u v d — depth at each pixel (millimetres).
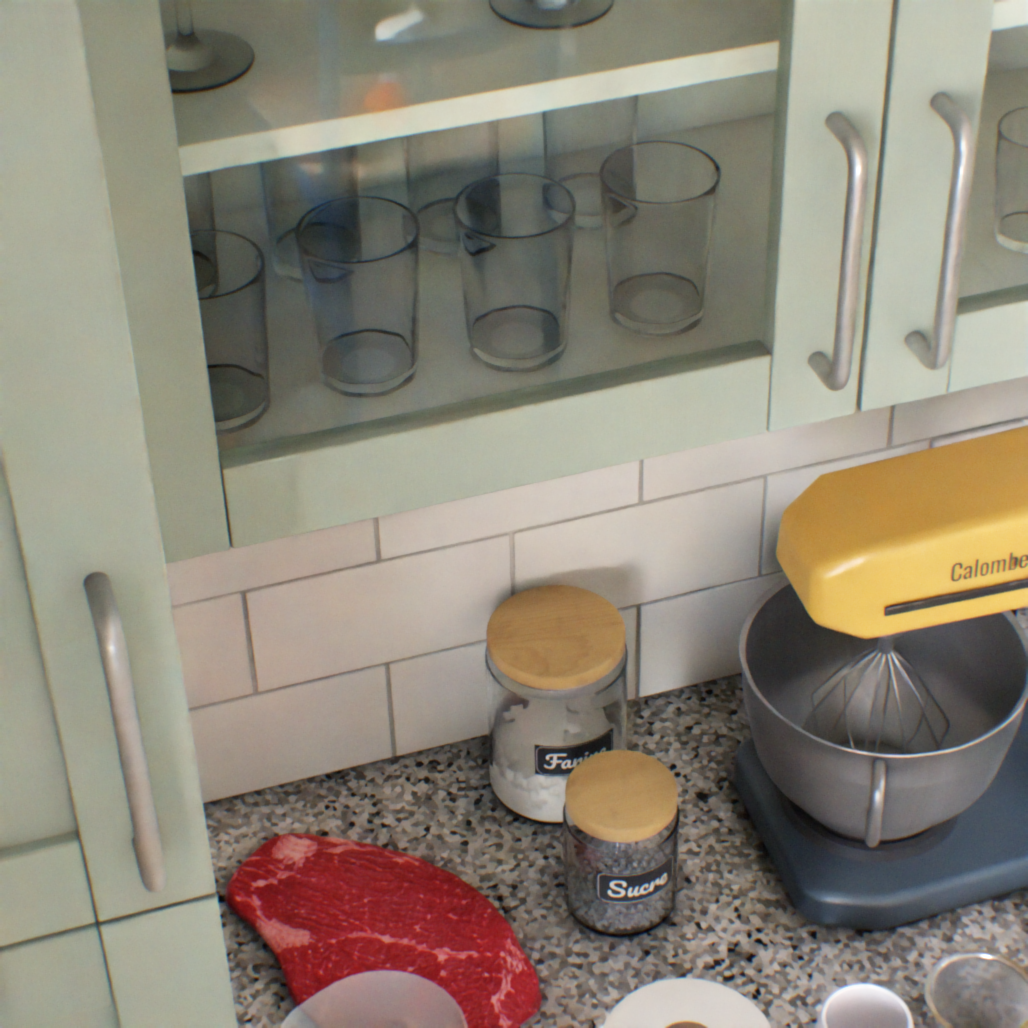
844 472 1671
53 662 986
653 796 1735
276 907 1797
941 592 1640
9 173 838
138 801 997
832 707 1877
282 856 1839
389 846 1867
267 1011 1740
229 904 1814
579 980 1757
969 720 1836
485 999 1723
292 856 1838
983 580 1645
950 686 1853
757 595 1961
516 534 1832
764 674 1829
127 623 986
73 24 811
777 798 1842
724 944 1781
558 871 1843
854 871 1781
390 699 1905
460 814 1893
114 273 878
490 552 1835
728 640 1984
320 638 1834
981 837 1805
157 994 1137
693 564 1914
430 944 1763
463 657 1897
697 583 1929
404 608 1843
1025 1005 1690
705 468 1852
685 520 1880
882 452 1903
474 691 1925
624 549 1879
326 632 1832
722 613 1961
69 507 939
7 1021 1115
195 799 1063
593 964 1769
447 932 1772
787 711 1856
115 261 875
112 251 872
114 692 956
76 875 1069
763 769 1868
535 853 1858
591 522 1849
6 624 974
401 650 1870
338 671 1862
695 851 1856
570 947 1782
